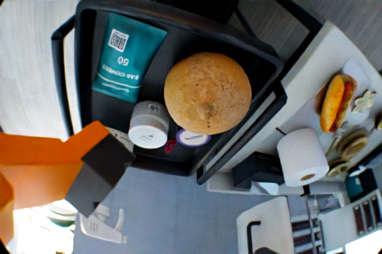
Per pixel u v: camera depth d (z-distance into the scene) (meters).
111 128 0.378
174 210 0.854
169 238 0.761
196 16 0.219
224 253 0.790
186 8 0.501
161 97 0.340
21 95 1.332
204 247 0.783
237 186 0.531
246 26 0.388
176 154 0.490
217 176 0.575
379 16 0.747
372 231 0.501
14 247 3.453
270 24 0.983
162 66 0.289
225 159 0.367
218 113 0.229
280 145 0.453
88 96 0.323
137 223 0.754
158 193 0.879
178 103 0.234
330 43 0.247
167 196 0.886
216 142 0.385
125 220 0.742
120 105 0.353
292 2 0.348
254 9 0.919
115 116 0.377
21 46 0.956
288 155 0.415
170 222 0.811
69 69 1.190
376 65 1.084
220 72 0.218
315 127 0.422
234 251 0.810
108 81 0.284
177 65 0.237
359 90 0.320
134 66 0.264
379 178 2.215
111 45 0.240
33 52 1.022
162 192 0.889
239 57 0.277
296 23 0.955
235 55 0.274
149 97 0.339
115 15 0.215
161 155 0.495
